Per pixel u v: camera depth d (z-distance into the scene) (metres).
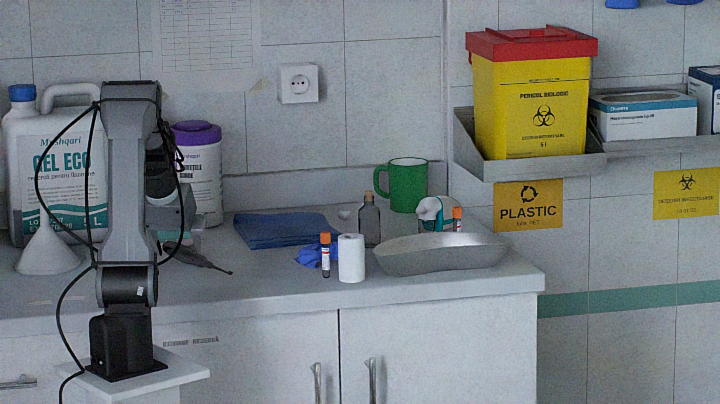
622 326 3.576
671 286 3.582
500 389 2.905
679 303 3.595
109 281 2.378
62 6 3.147
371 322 2.820
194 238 2.916
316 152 3.329
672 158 3.515
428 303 2.837
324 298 2.764
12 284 2.837
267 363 2.793
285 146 3.311
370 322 2.820
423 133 3.373
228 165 3.292
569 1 3.382
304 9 3.258
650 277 3.566
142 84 2.475
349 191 3.347
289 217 3.178
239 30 3.234
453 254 2.863
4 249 3.057
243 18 3.231
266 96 3.279
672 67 3.468
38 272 2.887
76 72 3.181
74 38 3.166
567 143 3.255
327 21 3.274
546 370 3.557
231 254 2.998
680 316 3.604
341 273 2.816
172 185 2.824
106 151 3.054
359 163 3.355
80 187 3.049
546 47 3.187
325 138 3.327
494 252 2.874
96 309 2.691
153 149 2.745
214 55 3.234
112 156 2.414
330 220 3.224
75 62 3.177
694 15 3.453
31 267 2.893
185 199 2.844
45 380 2.710
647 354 3.606
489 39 3.217
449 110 3.373
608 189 3.496
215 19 3.218
